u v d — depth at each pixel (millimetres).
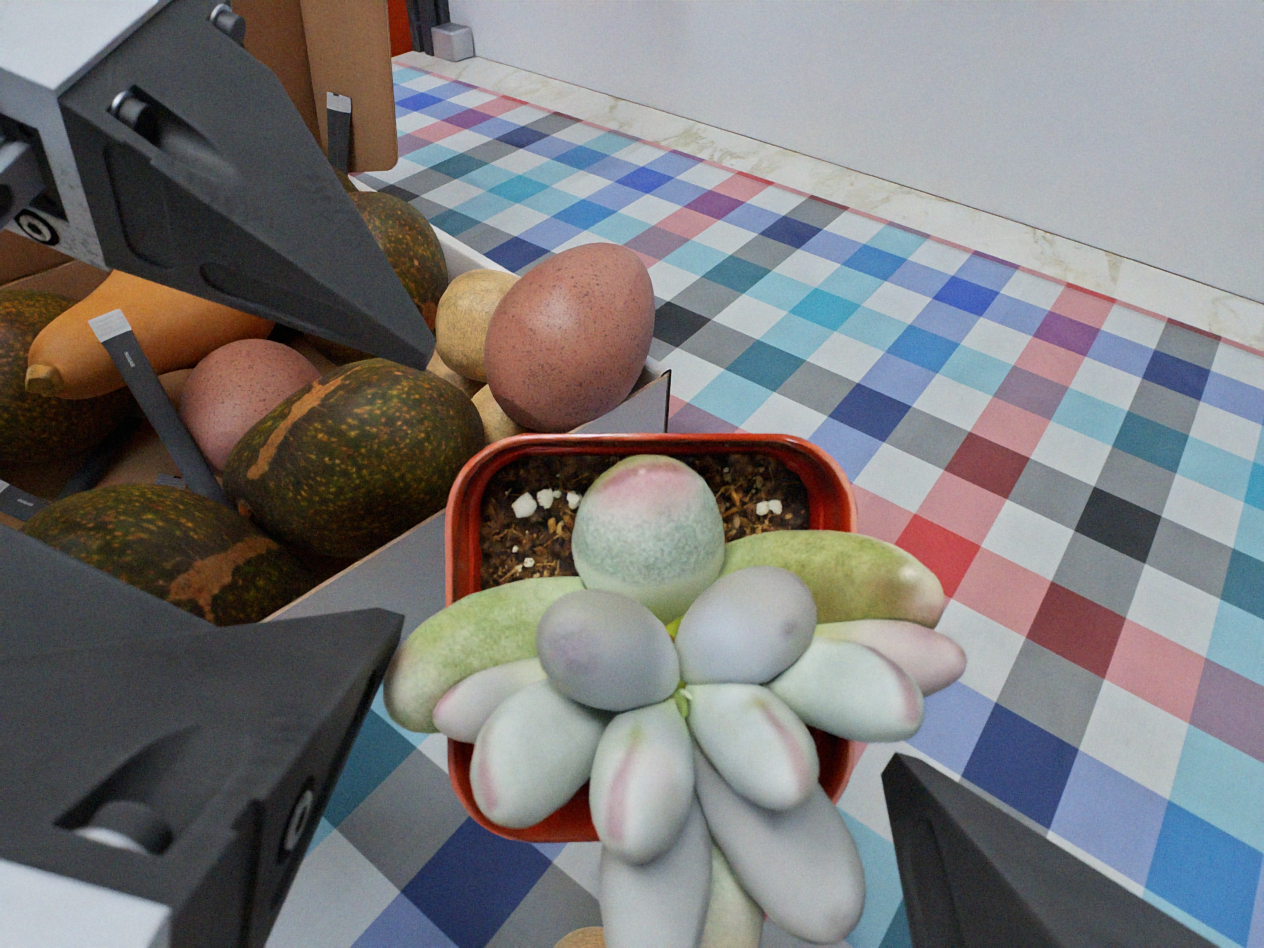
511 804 82
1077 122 494
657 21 634
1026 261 513
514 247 507
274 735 69
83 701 65
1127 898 89
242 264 132
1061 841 250
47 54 113
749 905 103
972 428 392
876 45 543
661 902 92
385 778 260
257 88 133
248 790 61
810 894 91
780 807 84
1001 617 312
